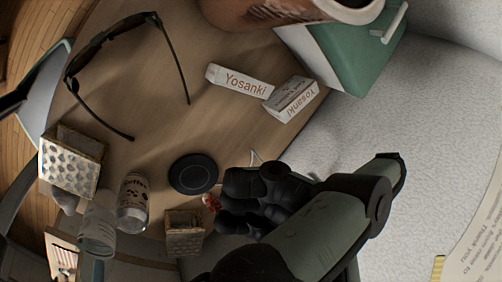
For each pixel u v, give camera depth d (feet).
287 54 0.949
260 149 1.194
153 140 0.905
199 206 1.239
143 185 0.857
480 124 0.346
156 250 1.534
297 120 1.196
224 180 0.259
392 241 0.561
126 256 1.229
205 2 0.546
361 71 0.691
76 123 0.686
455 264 0.256
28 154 2.385
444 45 0.570
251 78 0.740
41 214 3.053
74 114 0.663
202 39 0.763
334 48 0.608
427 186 0.534
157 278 1.254
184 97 0.867
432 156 0.558
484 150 0.308
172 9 0.642
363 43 0.623
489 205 0.216
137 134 0.856
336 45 0.589
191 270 1.425
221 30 0.772
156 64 0.741
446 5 0.363
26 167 1.309
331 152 1.038
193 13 0.686
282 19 0.379
